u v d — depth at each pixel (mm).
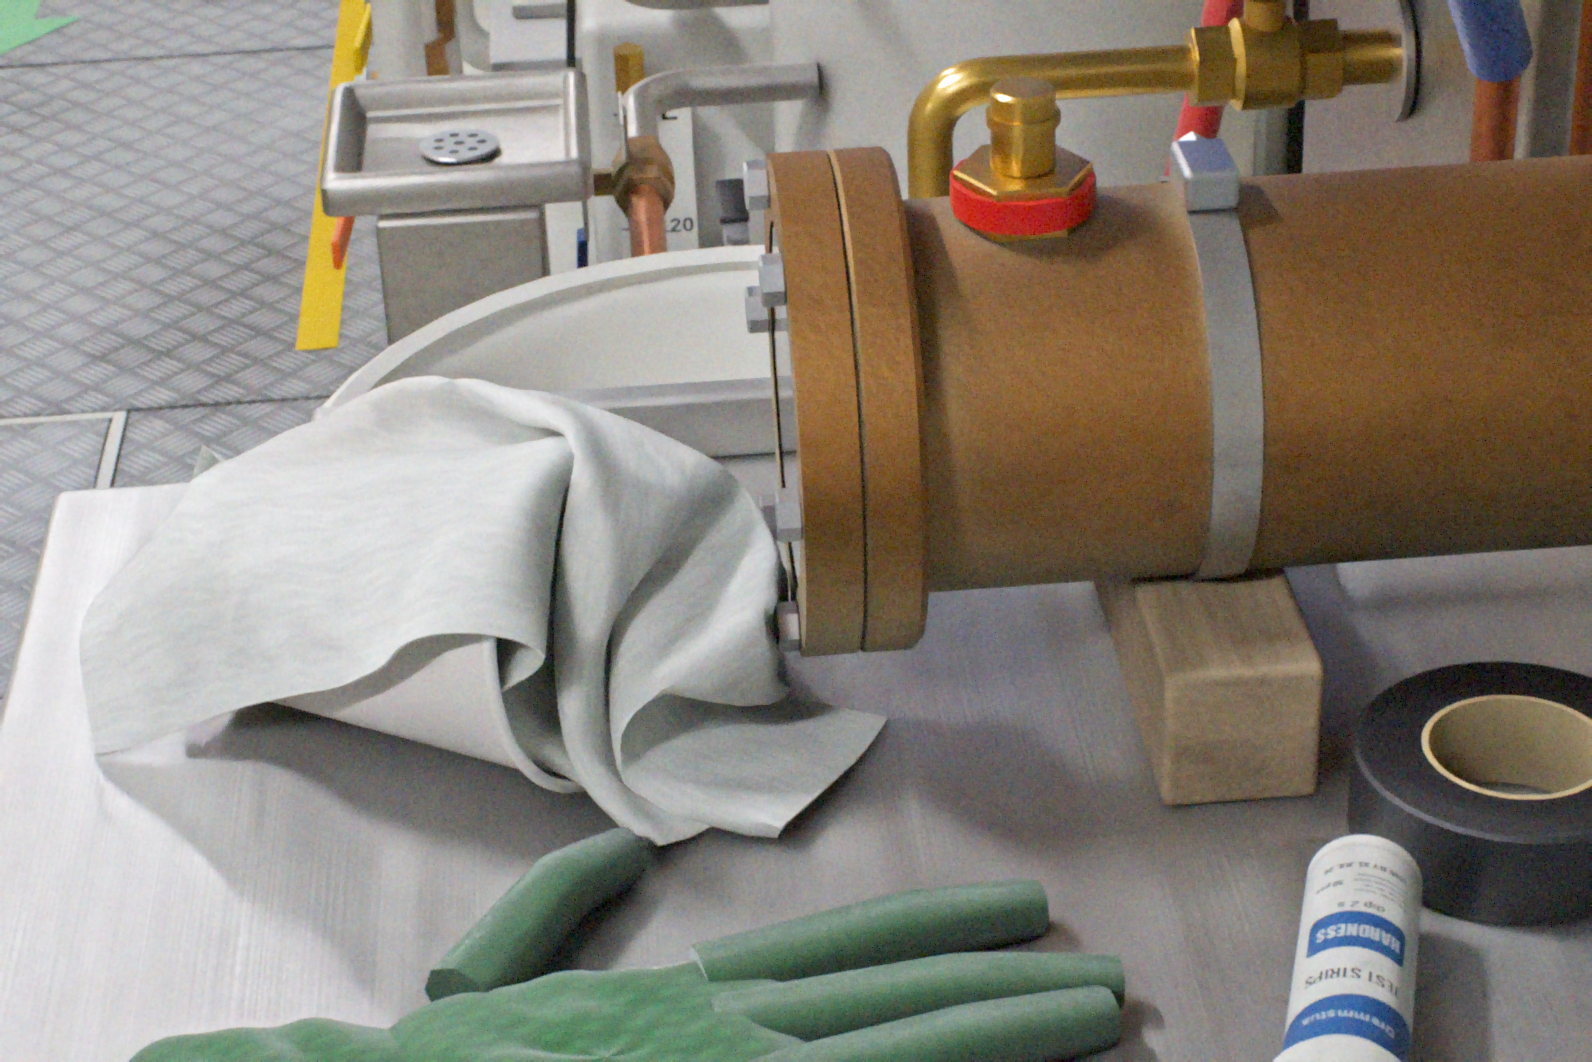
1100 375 761
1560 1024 717
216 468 833
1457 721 786
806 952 723
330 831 799
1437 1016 721
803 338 745
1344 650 855
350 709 807
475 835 795
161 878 784
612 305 1329
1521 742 791
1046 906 745
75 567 918
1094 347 762
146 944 761
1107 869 774
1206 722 781
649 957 750
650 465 793
